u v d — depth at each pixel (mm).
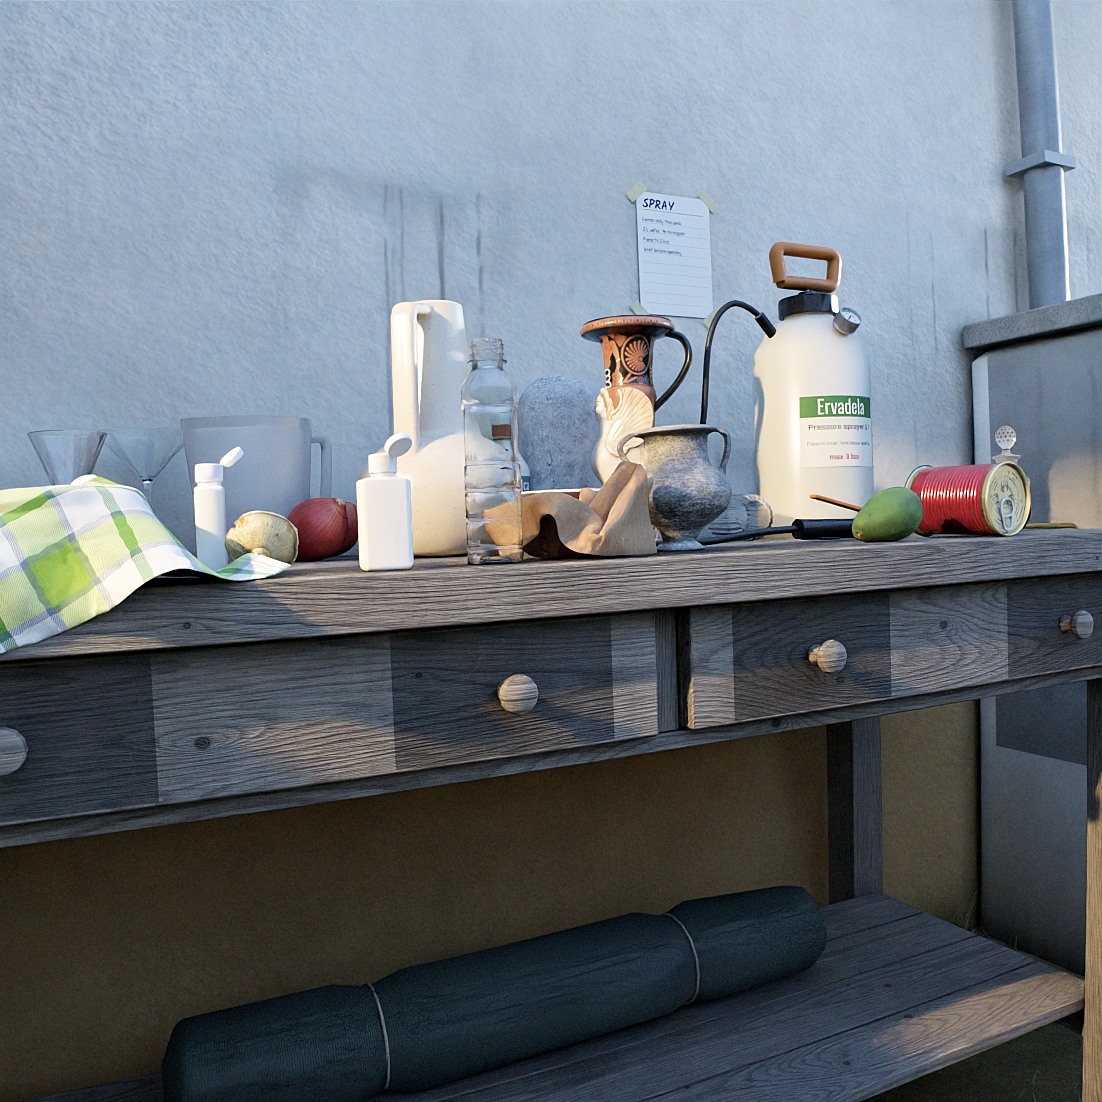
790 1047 1189
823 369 1344
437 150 1471
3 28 1213
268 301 1366
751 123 1723
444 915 1487
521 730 814
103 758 676
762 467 1410
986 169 1985
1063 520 1763
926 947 1448
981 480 1085
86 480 773
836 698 960
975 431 1938
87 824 687
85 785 671
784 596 900
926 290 1910
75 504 654
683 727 914
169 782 695
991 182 1992
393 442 762
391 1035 1077
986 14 1988
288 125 1374
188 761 700
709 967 1255
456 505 1062
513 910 1537
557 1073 1154
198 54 1319
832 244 1805
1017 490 1110
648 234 1630
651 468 992
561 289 1563
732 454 1709
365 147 1423
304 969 1395
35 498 646
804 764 1786
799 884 1785
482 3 1500
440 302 1117
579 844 1587
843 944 1476
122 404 1285
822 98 1794
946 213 1934
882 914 1581
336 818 1414
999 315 2002
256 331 1359
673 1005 1227
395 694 767
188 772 701
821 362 1344
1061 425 1757
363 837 1432
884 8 1862
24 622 627
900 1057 1151
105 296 1274
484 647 799
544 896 1560
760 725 943
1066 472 1752
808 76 1780
